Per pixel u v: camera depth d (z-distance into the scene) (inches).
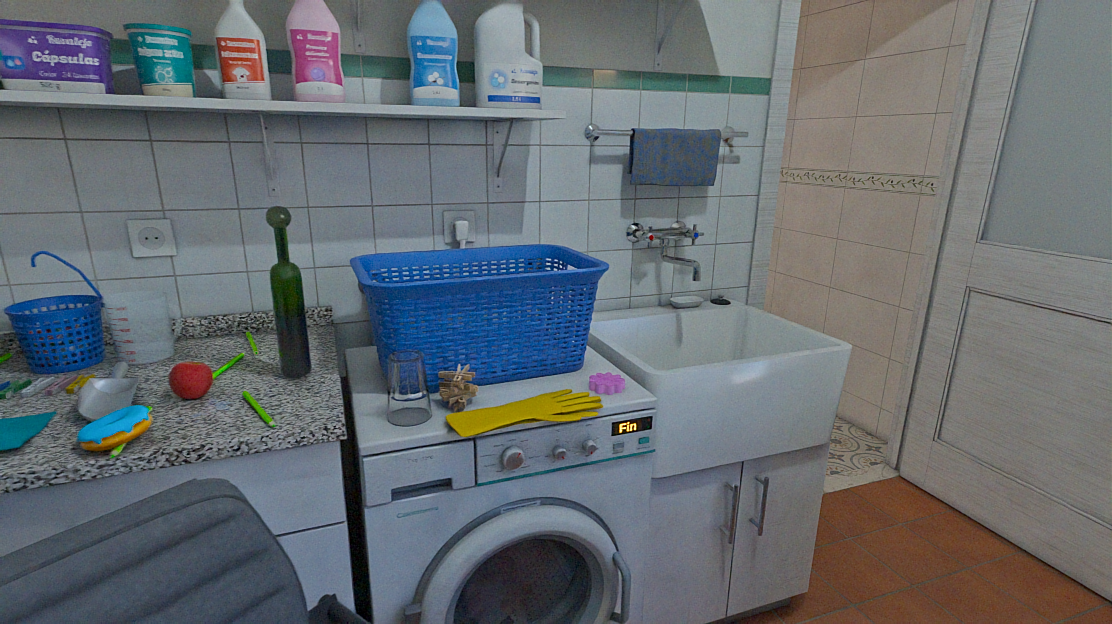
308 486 40.86
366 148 57.70
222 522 28.62
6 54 42.36
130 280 53.73
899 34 102.66
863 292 113.91
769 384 57.24
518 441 45.35
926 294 94.58
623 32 63.68
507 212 64.39
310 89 49.87
